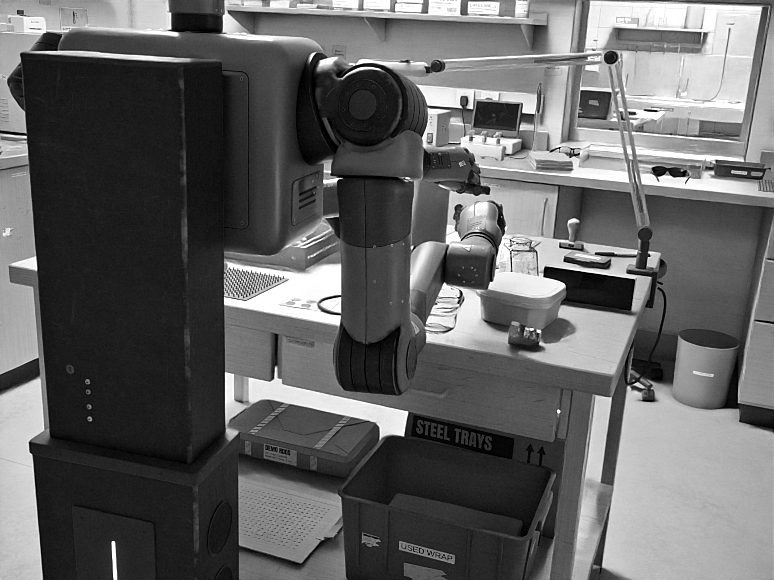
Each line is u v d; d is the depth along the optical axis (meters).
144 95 0.822
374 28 4.001
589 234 4.013
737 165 3.560
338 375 1.006
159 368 0.904
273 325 1.568
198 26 0.975
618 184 3.230
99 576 0.987
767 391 3.243
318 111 0.954
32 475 2.737
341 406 3.346
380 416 3.276
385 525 1.745
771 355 3.203
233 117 0.925
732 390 3.692
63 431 0.964
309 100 0.947
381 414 3.294
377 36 4.147
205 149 0.869
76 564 0.991
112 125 0.840
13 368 3.292
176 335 0.887
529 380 1.408
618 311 1.672
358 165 0.941
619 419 2.239
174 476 0.917
